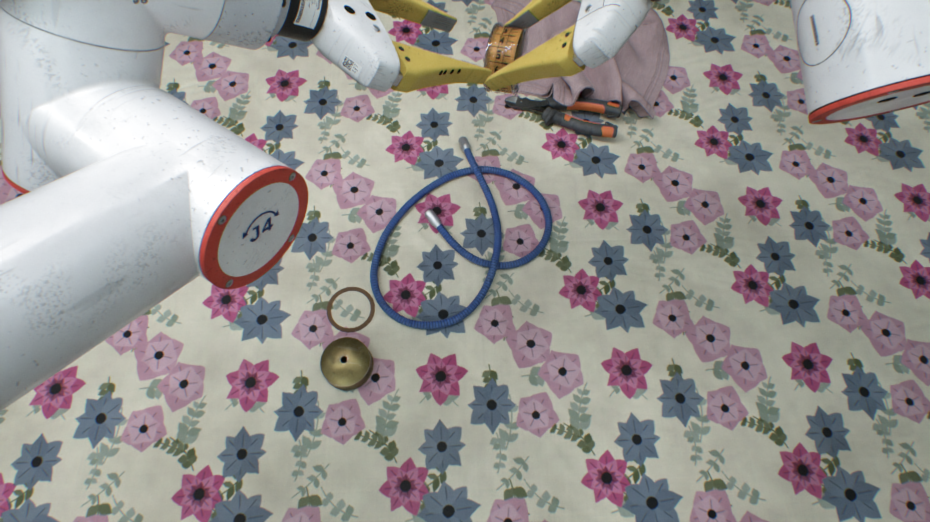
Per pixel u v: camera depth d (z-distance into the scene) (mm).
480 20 974
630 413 704
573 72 421
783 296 774
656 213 824
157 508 648
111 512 645
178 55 927
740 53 956
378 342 735
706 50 957
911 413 712
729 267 790
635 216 821
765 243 807
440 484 665
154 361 718
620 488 668
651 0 395
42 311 221
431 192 830
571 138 875
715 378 725
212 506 650
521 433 691
